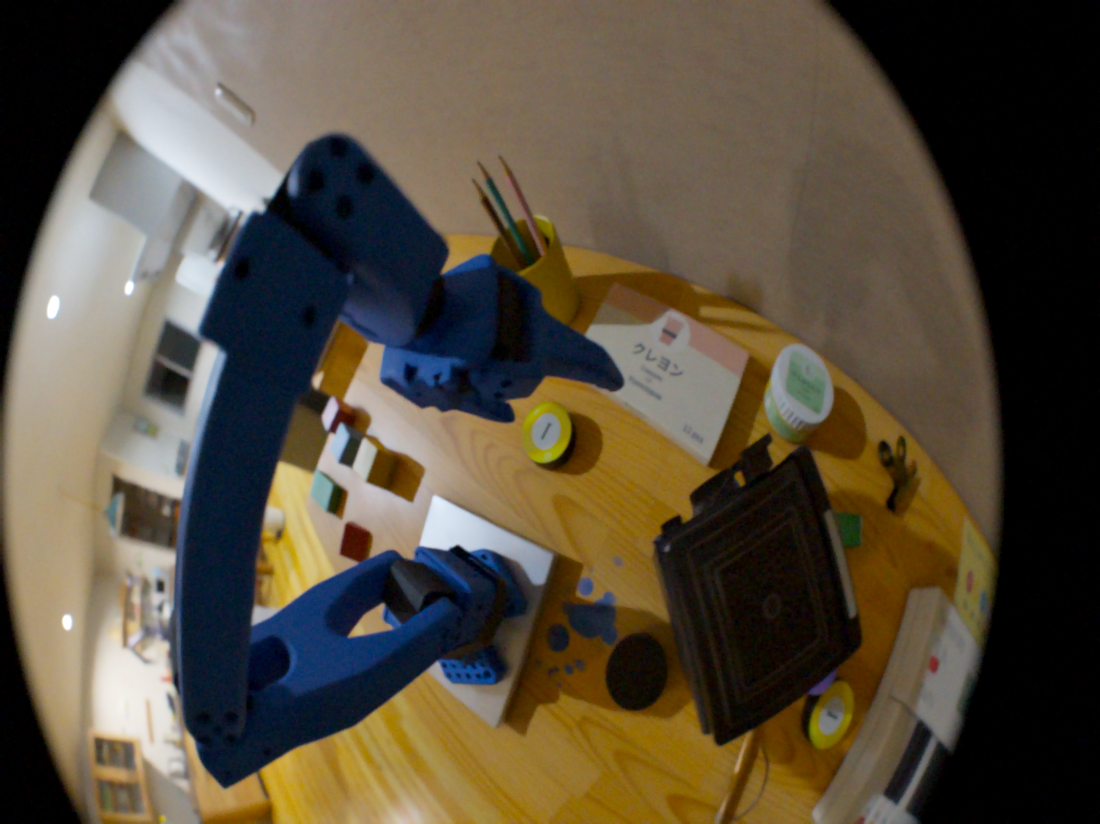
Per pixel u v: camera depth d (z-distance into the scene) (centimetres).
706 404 21.0
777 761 12.8
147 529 264.4
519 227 26.8
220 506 5.2
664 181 17.8
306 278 5.6
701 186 15.7
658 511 23.2
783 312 18.2
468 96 19.5
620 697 19.8
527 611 25.2
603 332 26.8
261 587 214.3
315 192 5.2
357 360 102.1
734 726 7.2
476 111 21.1
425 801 100.4
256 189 61.9
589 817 19.4
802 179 8.5
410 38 14.0
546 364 13.1
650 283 27.1
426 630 13.3
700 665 8.5
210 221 150.2
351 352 98.9
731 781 14.2
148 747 100.8
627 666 20.2
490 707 24.8
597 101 14.9
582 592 24.9
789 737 12.9
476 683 24.1
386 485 38.6
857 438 14.0
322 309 6.2
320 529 46.3
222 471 5.1
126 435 191.3
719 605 8.5
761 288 18.6
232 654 5.6
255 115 26.4
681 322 23.2
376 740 119.4
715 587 8.8
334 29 12.4
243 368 5.0
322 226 5.5
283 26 10.2
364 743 122.8
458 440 34.8
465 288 11.6
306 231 5.8
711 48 6.3
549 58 13.1
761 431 19.6
